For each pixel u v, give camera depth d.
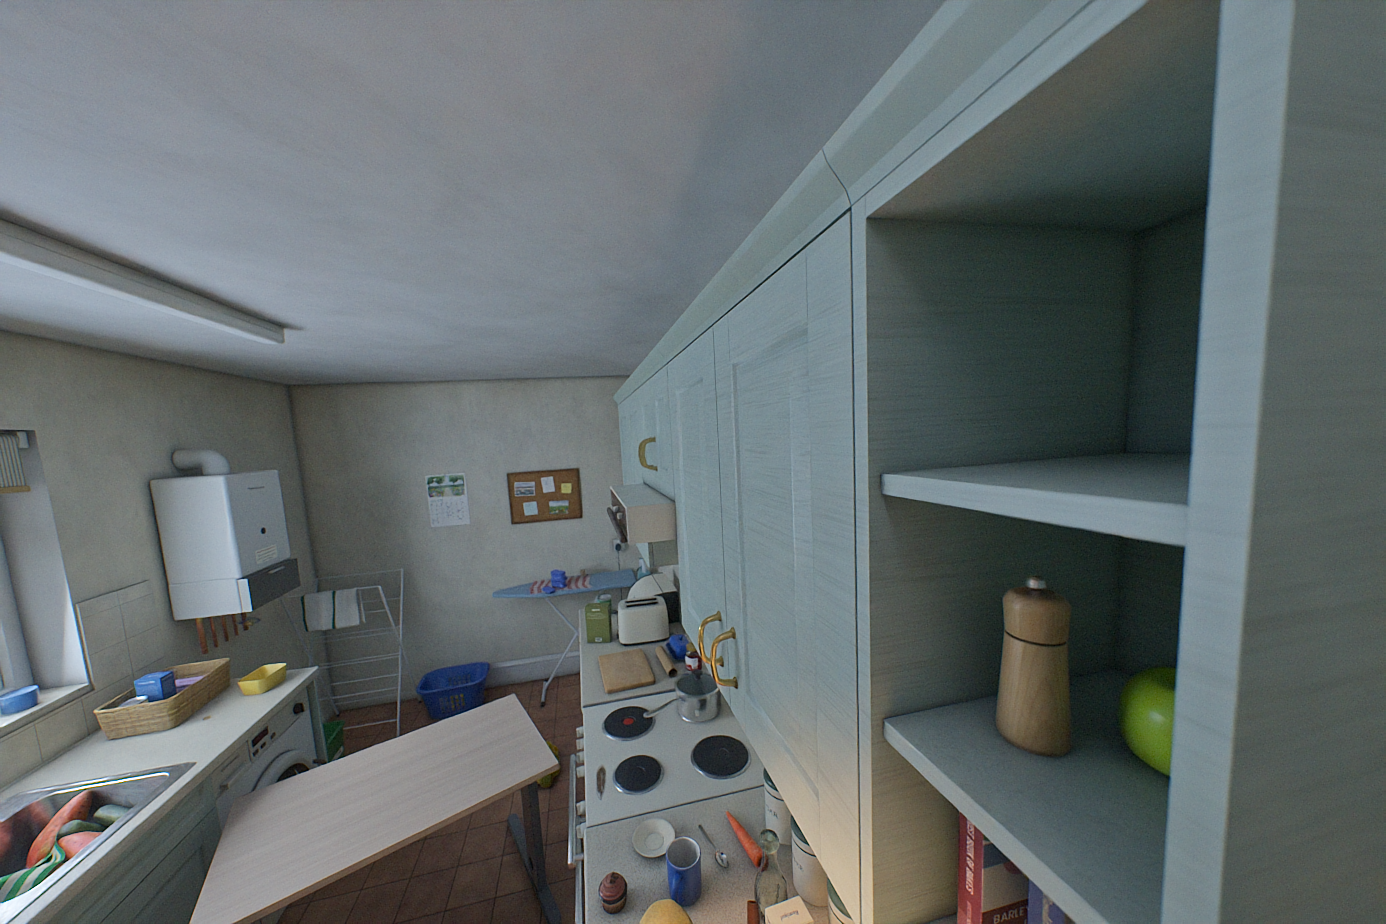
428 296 1.464
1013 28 0.228
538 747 1.782
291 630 2.933
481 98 0.644
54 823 1.364
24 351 1.614
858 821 0.437
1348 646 0.184
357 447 3.226
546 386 3.469
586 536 3.643
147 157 0.726
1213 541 0.175
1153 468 0.313
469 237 1.069
